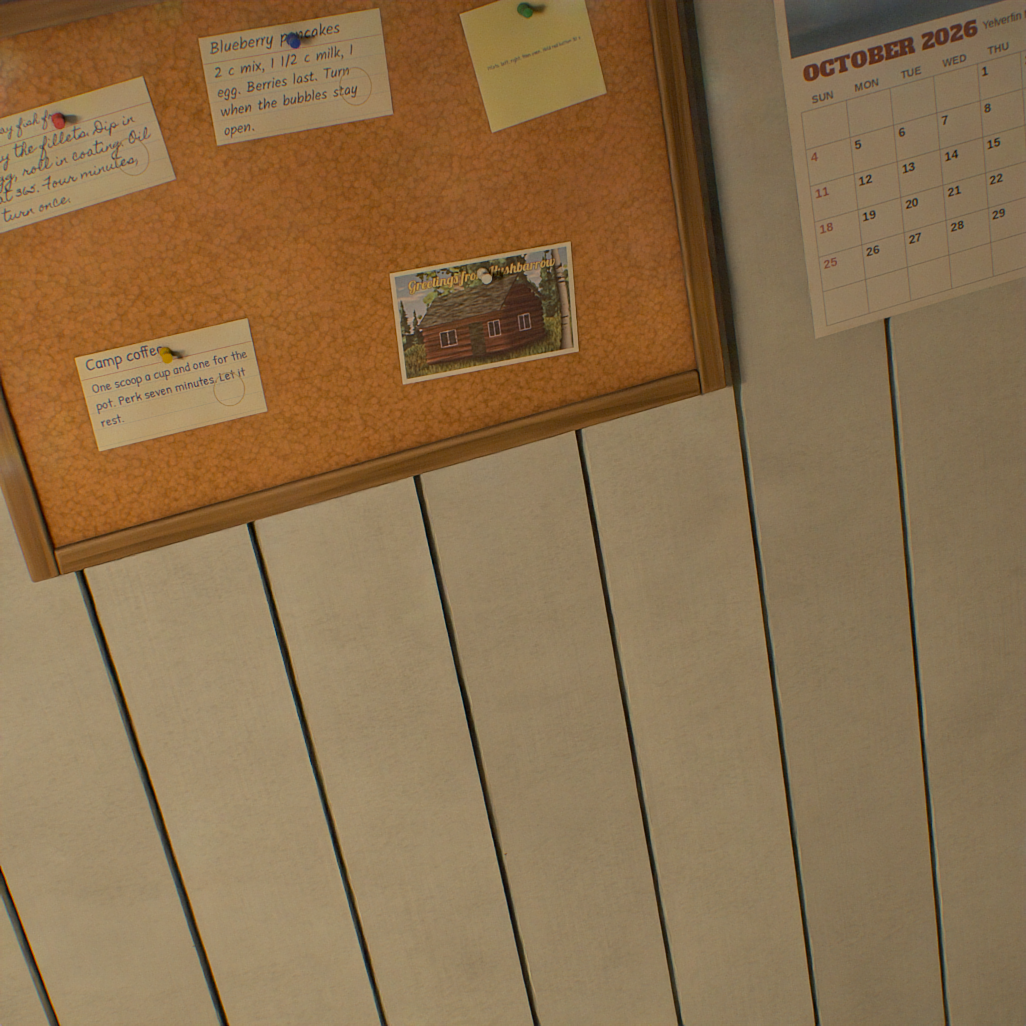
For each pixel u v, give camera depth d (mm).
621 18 1454
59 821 1632
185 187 1419
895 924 1938
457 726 1699
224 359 1482
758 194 1563
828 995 1954
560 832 1778
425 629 1649
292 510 1569
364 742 1680
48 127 1374
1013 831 1928
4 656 1555
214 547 1565
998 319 1673
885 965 1958
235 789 1666
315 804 1694
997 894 1958
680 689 1746
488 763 1725
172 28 1369
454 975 1814
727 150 1540
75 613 1556
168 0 1361
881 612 1771
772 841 1849
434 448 1555
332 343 1501
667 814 1802
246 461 1523
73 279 1426
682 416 1629
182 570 1566
